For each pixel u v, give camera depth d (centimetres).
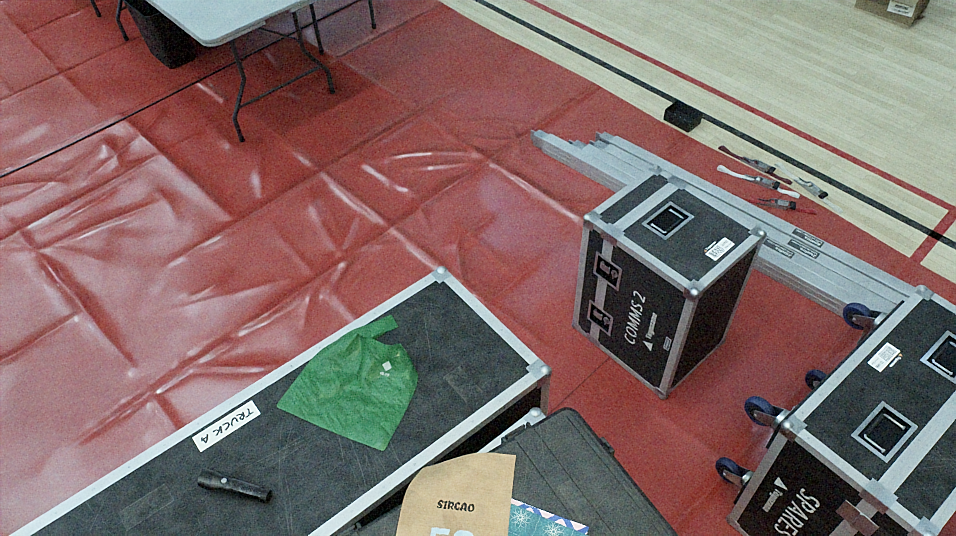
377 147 392.4
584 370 297.5
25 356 309.0
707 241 251.3
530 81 427.8
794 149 382.9
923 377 210.6
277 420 178.7
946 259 331.1
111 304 326.4
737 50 443.5
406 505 131.7
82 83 438.7
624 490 132.7
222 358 305.9
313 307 322.3
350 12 483.4
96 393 296.2
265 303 324.5
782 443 206.9
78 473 273.5
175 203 368.1
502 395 181.5
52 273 339.4
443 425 176.6
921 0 442.8
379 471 169.3
